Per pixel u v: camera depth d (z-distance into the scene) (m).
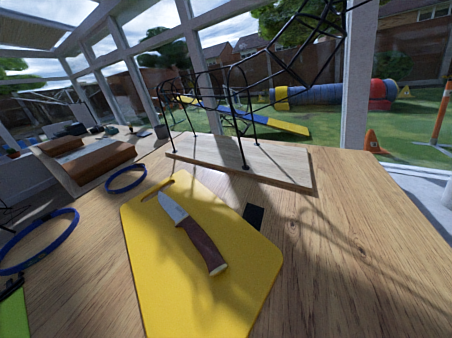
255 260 0.232
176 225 0.297
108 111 7.047
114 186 0.475
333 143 1.669
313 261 0.224
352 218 0.274
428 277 0.191
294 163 0.429
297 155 0.463
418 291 0.182
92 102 6.526
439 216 0.318
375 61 3.399
